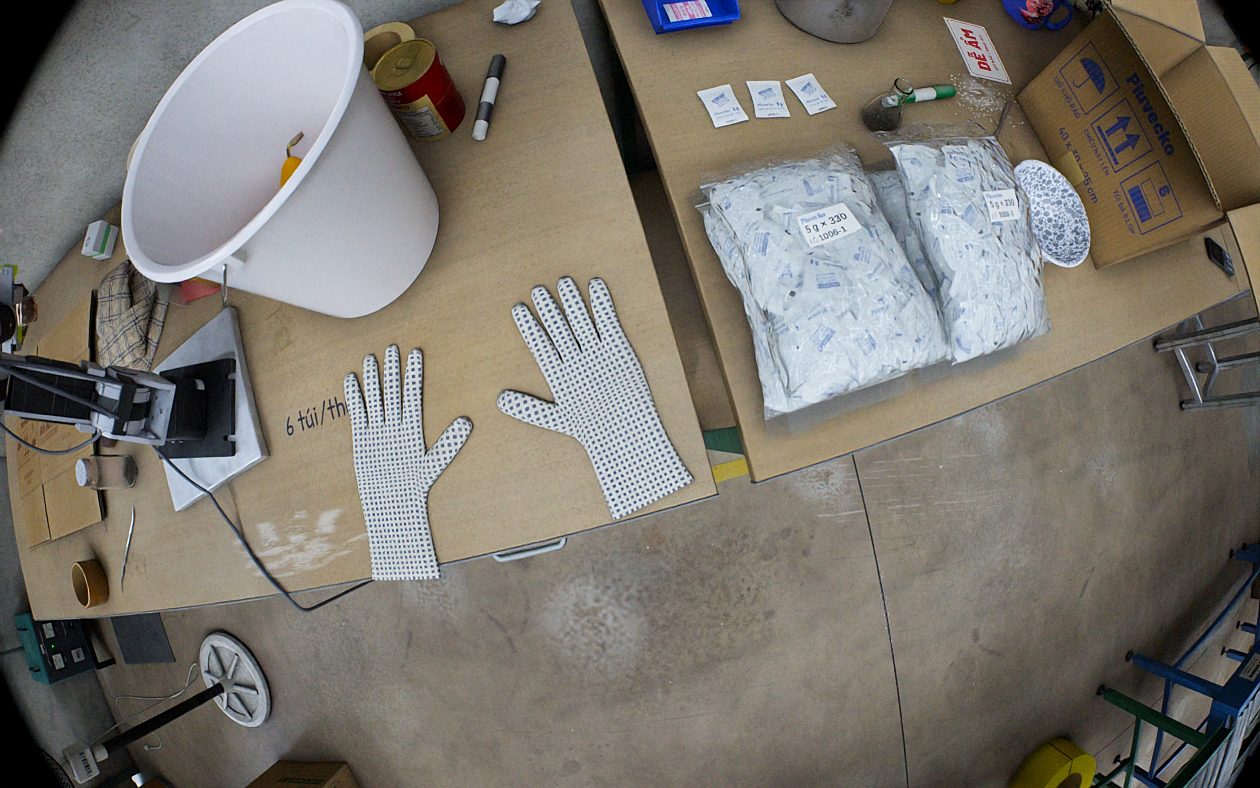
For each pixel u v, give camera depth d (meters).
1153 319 0.508
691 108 0.529
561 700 1.291
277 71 0.335
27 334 0.523
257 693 1.246
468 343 0.509
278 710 1.279
